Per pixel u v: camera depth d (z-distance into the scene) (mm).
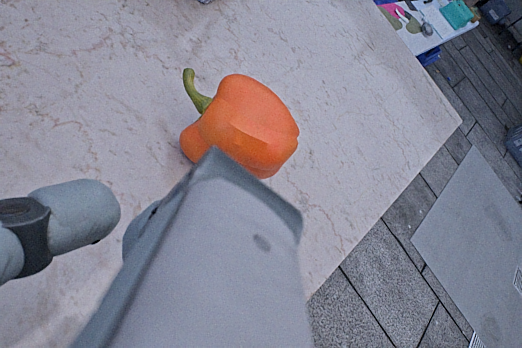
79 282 213
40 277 203
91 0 310
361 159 423
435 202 1981
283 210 53
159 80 312
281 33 449
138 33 322
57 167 235
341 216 362
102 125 265
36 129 238
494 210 2349
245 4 434
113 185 250
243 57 388
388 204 414
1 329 184
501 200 2480
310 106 414
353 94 478
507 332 1819
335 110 438
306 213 338
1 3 263
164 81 315
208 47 364
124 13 324
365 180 410
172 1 366
